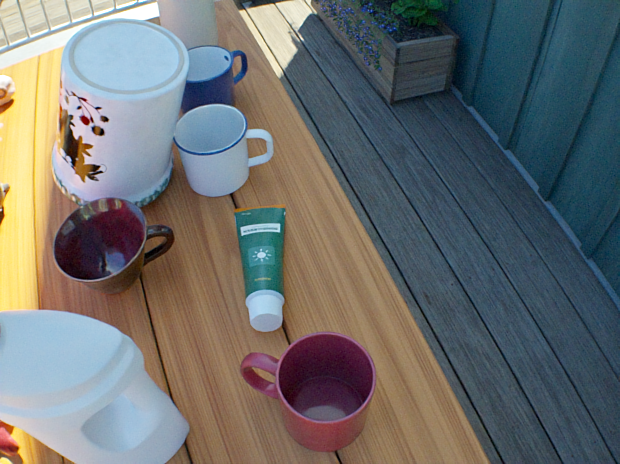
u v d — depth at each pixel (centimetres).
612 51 117.3
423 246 155.4
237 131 66.4
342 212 64.5
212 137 68.2
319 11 223.8
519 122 168.8
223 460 46.9
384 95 190.1
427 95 197.1
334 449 47.0
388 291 58.1
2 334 26.7
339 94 196.8
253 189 66.6
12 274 58.6
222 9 93.9
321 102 193.2
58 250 52.2
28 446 46.1
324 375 51.8
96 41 51.1
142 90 49.3
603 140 132.8
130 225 56.6
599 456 116.3
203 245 61.5
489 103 182.0
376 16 172.4
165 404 41.4
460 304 143.9
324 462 47.0
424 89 190.4
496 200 166.4
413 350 53.9
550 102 149.8
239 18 91.6
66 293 57.2
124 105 48.5
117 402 40.3
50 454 45.9
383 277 59.2
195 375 52.0
